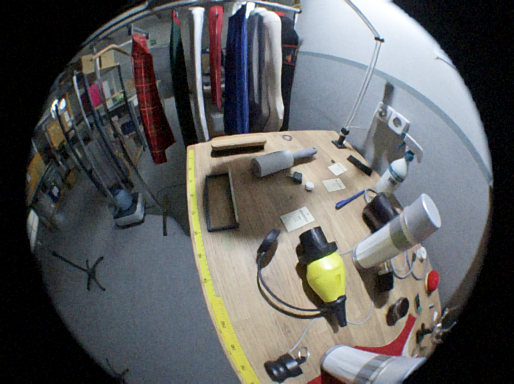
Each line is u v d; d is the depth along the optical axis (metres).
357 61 0.340
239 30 0.322
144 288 0.808
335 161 0.465
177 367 0.417
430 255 0.241
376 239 0.205
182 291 0.874
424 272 0.209
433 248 0.232
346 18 0.204
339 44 0.354
